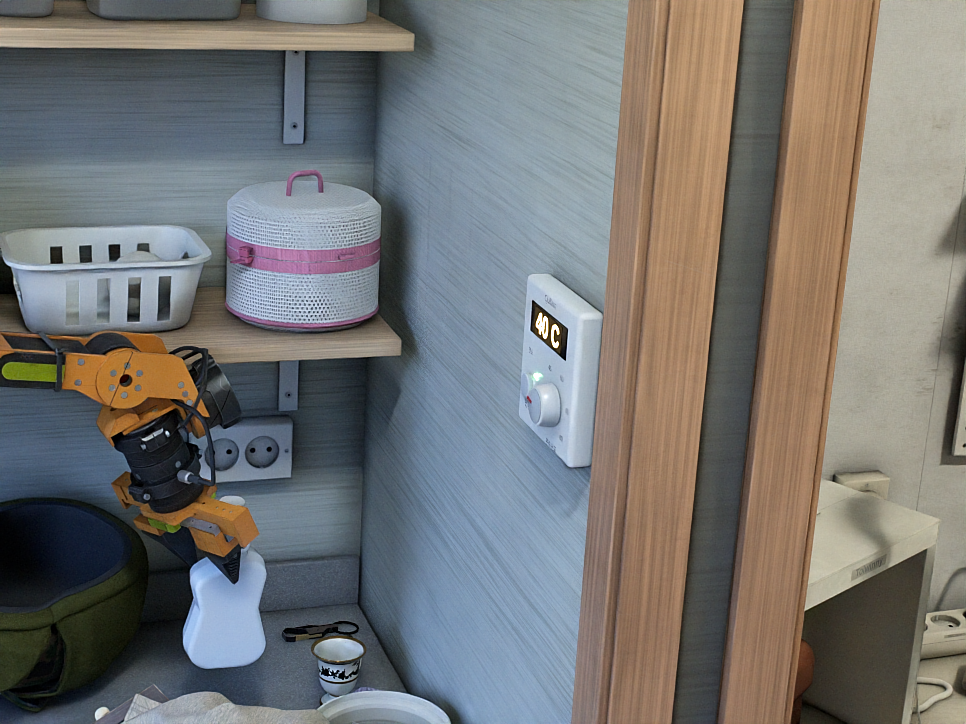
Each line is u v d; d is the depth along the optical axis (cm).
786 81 121.5
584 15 131.0
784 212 123.4
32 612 170.6
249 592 171.5
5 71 176.6
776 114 121.9
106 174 183.2
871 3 120.3
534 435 146.1
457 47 161.2
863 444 225.2
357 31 165.1
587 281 133.0
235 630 172.6
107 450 192.9
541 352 136.8
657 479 127.1
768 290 125.7
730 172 122.2
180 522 164.9
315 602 205.5
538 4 140.3
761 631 134.5
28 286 166.6
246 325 177.3
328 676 181.1
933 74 211.1
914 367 223.9
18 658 169.1
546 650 145.8
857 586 205.1
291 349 172.3
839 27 120.1
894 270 218.3
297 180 190.0
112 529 185.6
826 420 130.6
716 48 117.7
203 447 193.1
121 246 181.0
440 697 177.0
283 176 189.4
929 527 194.2
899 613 201.7
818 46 120.1
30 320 169.1
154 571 199.3
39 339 156.9
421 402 178.5
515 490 151.5
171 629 198.4
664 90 117.5
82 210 183.6
